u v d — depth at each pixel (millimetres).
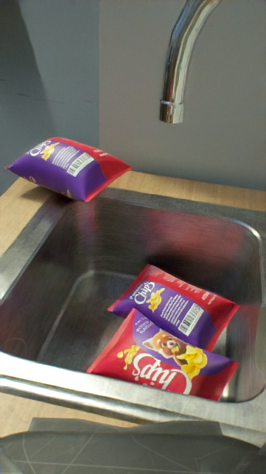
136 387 374
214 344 561
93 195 574
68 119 1410
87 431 62
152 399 365
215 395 490
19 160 617
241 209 642
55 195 639
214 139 693
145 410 354
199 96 654
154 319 575
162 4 587
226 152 702
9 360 388
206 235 645
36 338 559
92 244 693
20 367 383
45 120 1430
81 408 354
